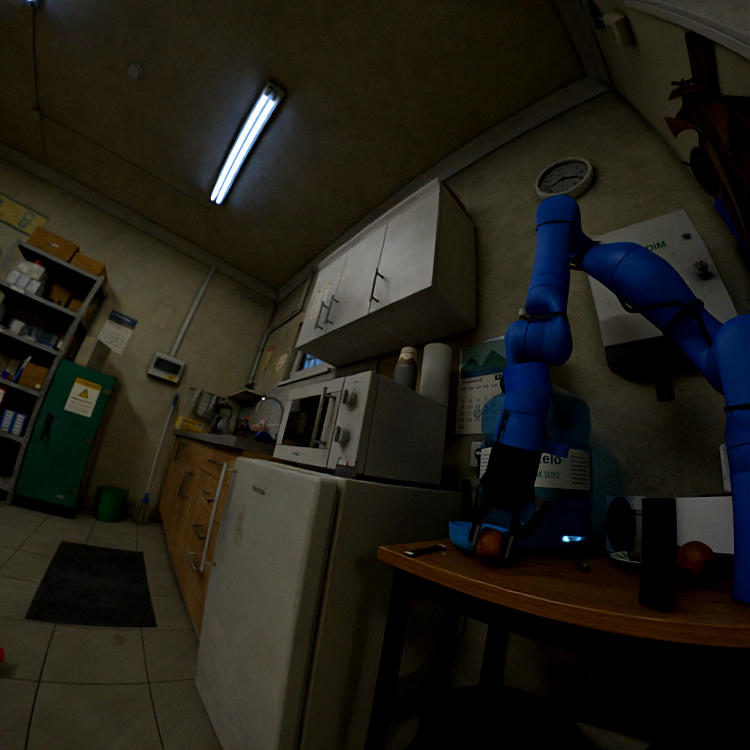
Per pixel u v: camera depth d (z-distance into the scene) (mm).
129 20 769
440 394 908
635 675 373
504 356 954
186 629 886
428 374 942
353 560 517
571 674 462
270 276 3113
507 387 409
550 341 373
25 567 728
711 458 452
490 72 1098
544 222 470
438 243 988
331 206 2128
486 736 276
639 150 780
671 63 399
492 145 1439
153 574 1234
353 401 686
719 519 262
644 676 359
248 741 346
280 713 337
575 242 498
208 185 1977
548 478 489
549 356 381
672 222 554
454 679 632
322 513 489
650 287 334
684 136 551
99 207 2028
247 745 343
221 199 2072
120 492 1937
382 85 1253
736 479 203
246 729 364
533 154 1193
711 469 445
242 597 542
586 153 962
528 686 507
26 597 579
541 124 1223
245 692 411
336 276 1513
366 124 1484
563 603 231
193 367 2632
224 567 660
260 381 2792
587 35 772
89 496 1779
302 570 441
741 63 193
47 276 1572
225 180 1893
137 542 1559
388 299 1047
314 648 422
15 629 422
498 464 378
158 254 2468
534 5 745
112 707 385
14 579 619
